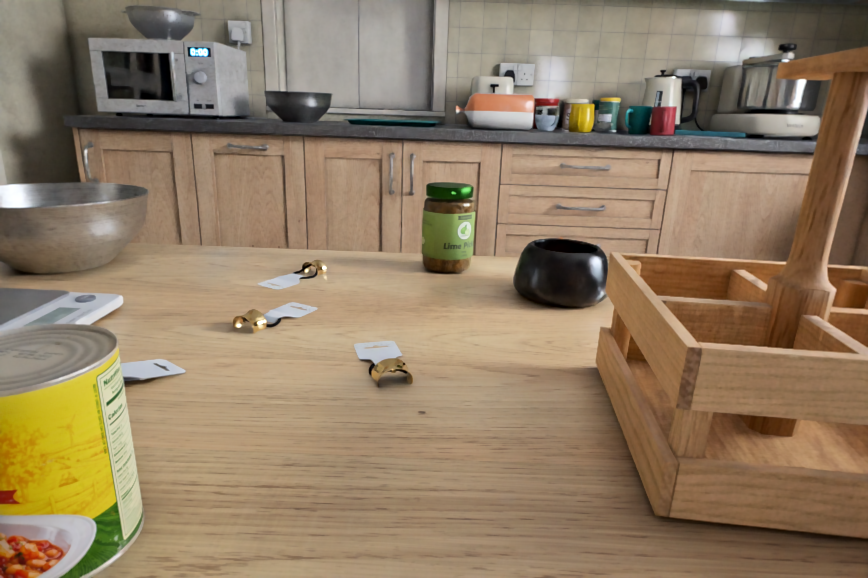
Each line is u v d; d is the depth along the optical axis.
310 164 1.975
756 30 2.330
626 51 2.366
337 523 0.296
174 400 0.414
